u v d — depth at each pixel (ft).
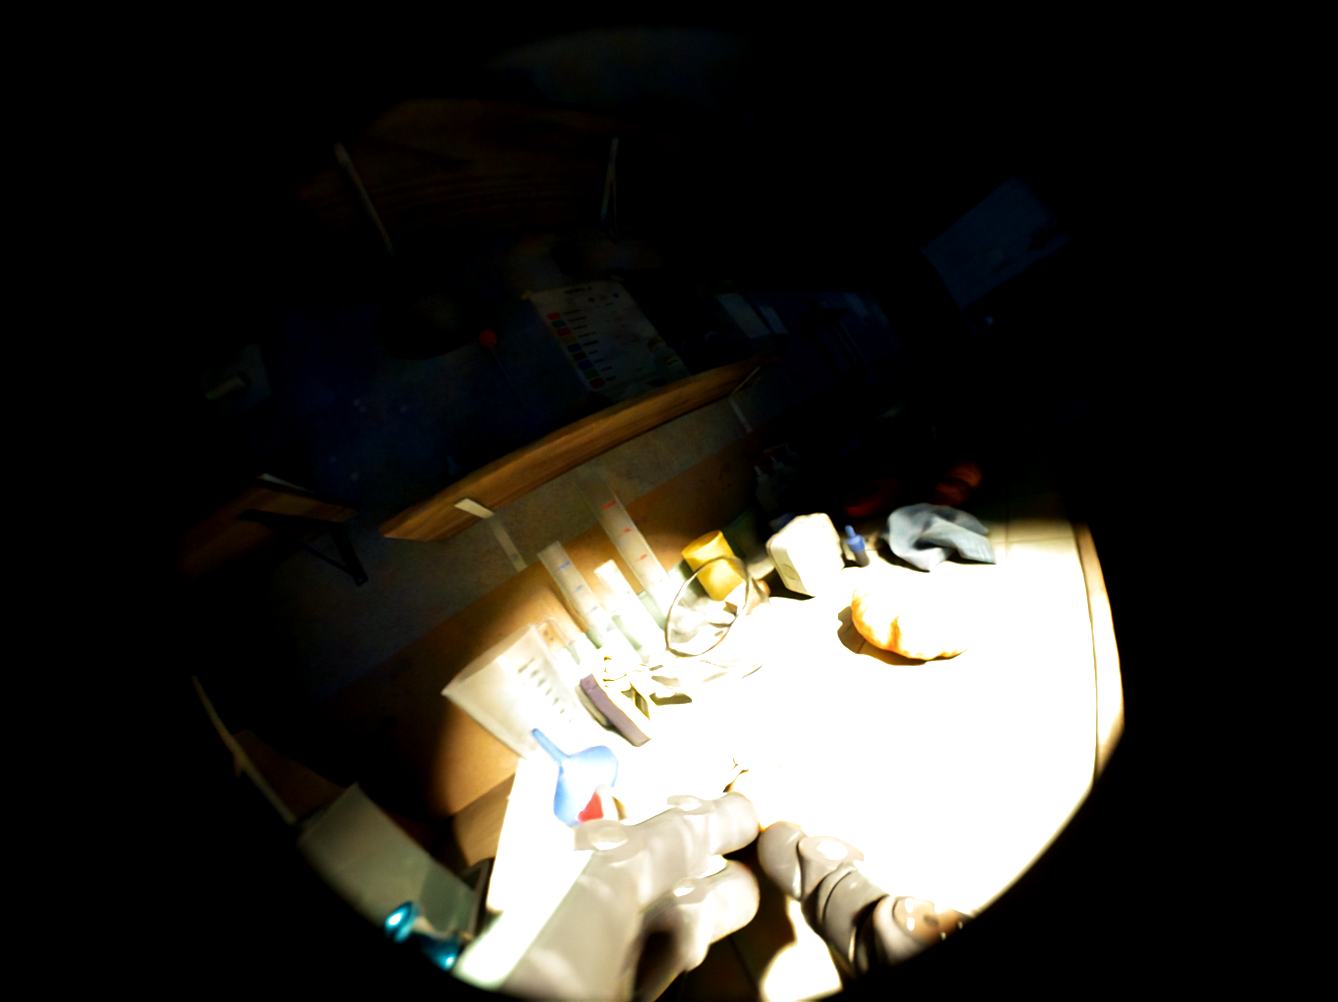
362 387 1.272
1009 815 0.206
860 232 4.687
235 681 0.733
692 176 2.086
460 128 0.944
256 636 0.835
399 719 1.091
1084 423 2.951
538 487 1.636
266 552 0.832
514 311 1.751
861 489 1.621
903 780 0.354
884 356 4.346
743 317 2.711
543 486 1.660
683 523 1.985
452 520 1.192
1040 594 0.428
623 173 1.792
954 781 0.296
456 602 1.352
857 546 1.035
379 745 1.010
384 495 1.272
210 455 0.814
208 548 0.558
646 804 0.611
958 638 0.466
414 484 1.353
